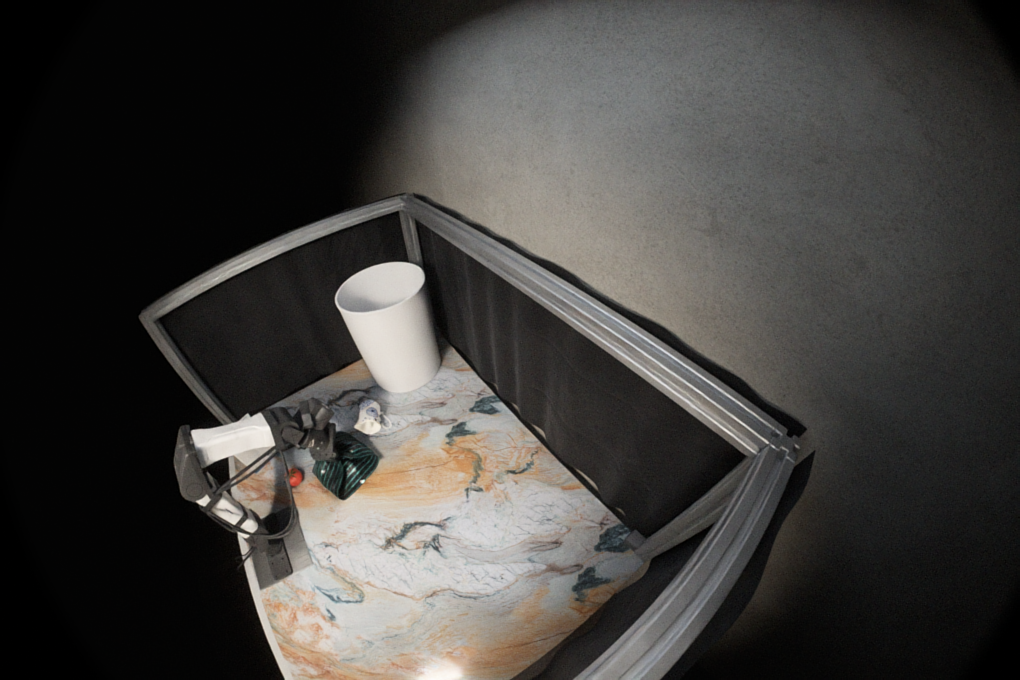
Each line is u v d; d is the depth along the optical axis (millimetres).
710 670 745
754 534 203
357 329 812
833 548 272
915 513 158
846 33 96
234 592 852
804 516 314
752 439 289
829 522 277
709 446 417
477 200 682
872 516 216
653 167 332
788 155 206
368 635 455
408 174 967
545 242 559
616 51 280
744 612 480
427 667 421
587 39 296
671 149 302
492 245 607
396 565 604
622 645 157
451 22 452
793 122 186
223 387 774
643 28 239
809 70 146
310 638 408
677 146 295
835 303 224
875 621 181
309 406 603
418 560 622
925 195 111
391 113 883
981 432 87
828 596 279
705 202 302
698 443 441
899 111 98
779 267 263
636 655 143
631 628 179
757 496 231
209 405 704
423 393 1026
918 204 120
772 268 270
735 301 323
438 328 1230
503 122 496
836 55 117
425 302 914
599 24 271
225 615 724
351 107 1301
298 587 501
